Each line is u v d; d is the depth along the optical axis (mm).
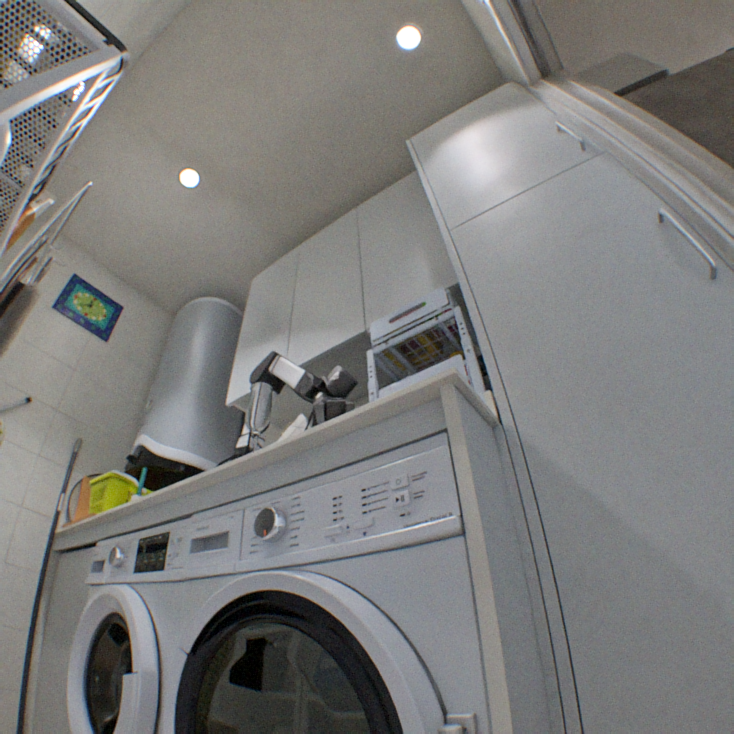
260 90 1465
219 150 1669
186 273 2233
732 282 507
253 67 1380
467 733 304
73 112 397
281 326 1597
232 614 525
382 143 1707
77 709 651
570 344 658
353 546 500
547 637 448
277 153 1714
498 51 1227
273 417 1681
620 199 732
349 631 412
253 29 1251
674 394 504
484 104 1311
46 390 1569
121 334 2072
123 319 2118
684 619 356
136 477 1579
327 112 1574
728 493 394
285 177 1818
